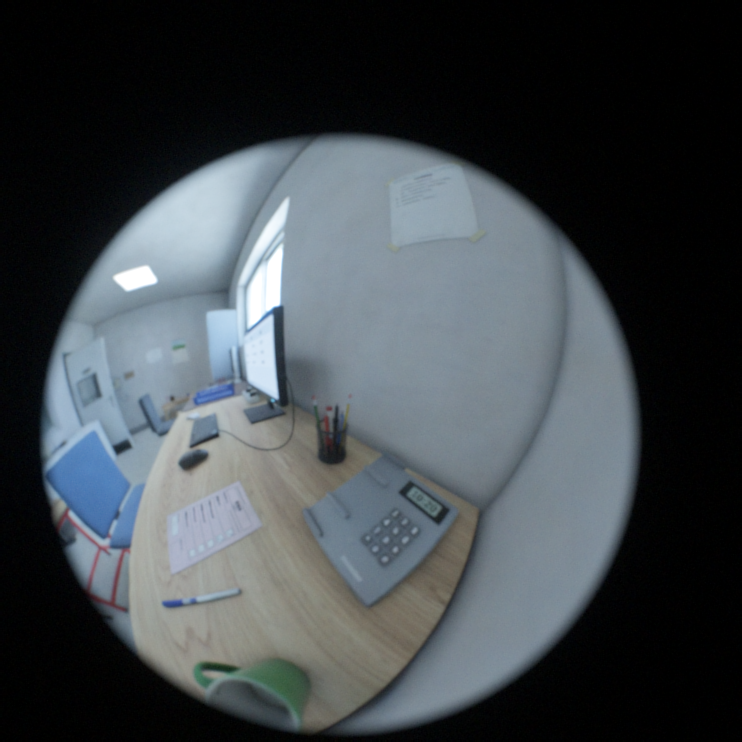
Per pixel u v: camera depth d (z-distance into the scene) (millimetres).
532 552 57
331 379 538
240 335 1766
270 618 103
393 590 146
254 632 79
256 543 200
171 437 457
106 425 747
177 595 76
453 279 162
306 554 197
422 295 223
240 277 1185
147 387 1701
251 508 259
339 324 420
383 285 270
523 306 93
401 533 189
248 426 568
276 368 420
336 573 173
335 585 157
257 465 374
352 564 169
